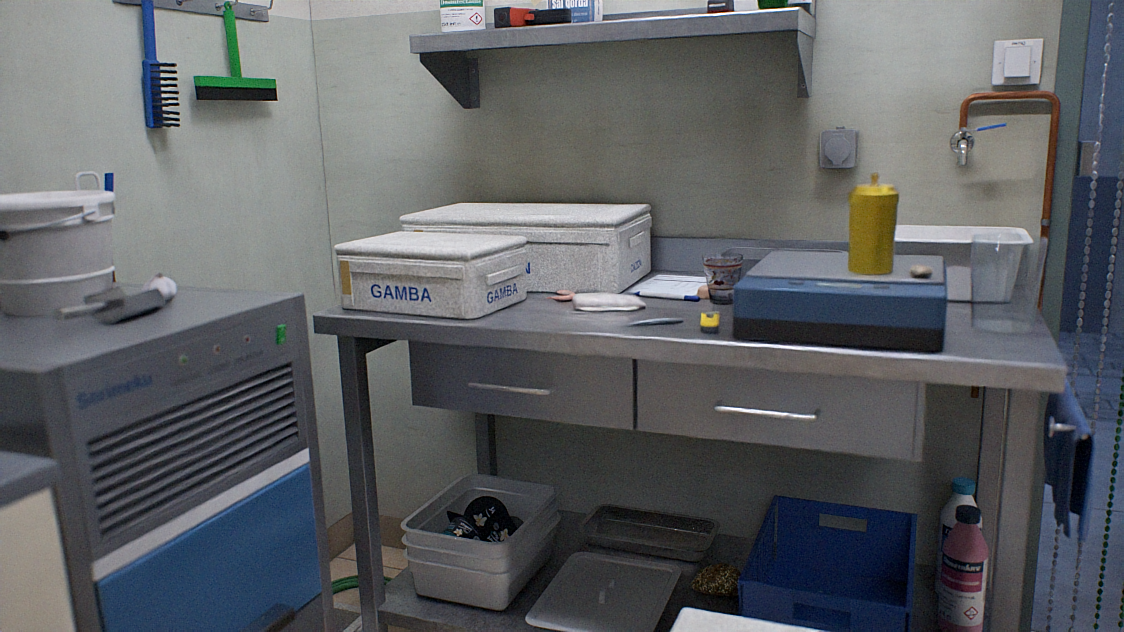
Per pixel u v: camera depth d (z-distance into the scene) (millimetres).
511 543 1841
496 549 1816
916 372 1331
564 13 1860
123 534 1198
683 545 2130
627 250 1881
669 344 1470
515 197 2236
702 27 1717
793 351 1394
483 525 2009
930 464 1991
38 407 1082
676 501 2248
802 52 1754
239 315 1377
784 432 1459
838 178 1935
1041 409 1873
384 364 2499
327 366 2501
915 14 1810
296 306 1500
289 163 2304
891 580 1927
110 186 1731
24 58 1621
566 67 2113
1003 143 1800
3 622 976
